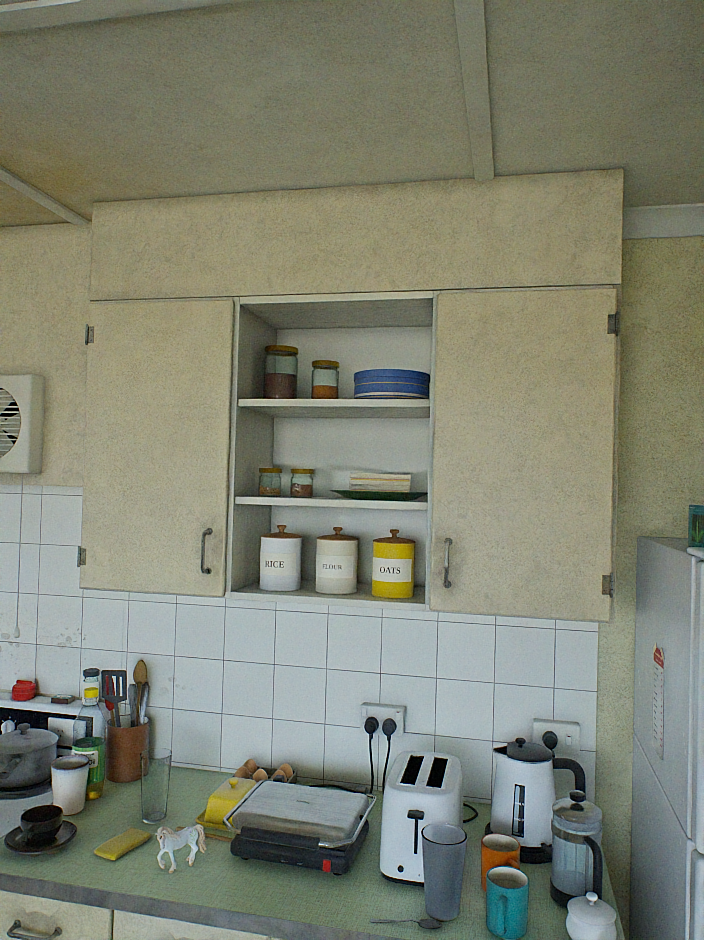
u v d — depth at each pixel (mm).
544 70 1207
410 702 1908
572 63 1185
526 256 1596
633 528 1807
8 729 2056
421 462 1918
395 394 1710
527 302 1571
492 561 1573
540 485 1556
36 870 1483
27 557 2167
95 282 1825
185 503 1733
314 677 1966
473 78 1221
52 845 1561
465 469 1591
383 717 1883
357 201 1683
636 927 1634
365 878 1487
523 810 1585
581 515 1536
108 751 1933
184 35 1140
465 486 1590
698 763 1147
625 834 1792
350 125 1409
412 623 1912
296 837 1444
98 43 1167
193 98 1326
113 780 1921
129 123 1426
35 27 1130
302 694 1972
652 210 1768
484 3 1045
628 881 1788
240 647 2014
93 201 1831
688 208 1750
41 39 1161
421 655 1905
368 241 1675
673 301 1800
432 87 1268
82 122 1427
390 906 1390
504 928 1293
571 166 1559
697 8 1043
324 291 1694
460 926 1333
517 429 1569
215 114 1381
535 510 1556
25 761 1847
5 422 1944
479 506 1582
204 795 1860
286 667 1984
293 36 1135
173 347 1750
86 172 1659
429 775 1569
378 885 1462
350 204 1686
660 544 1483
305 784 1946
